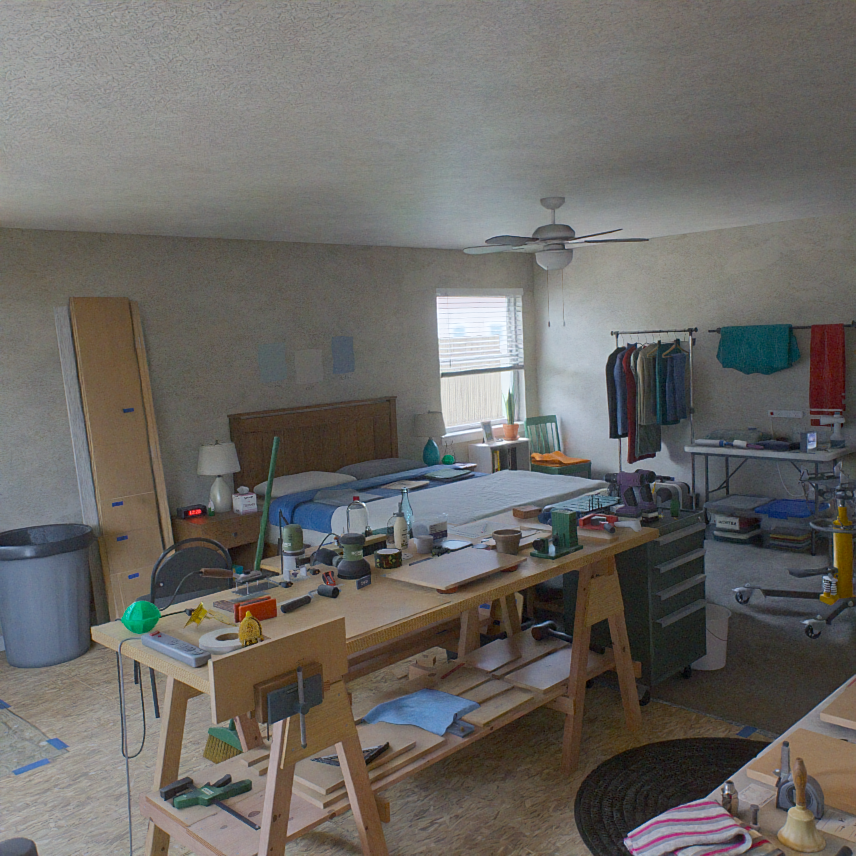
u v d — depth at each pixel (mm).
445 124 3079
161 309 5819
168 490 5900
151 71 2334
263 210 4901
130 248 5654
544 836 3020
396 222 5706
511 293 8289
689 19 2138
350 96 2662
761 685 4164
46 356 5305
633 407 7430
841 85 2842
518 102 2830
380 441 7154
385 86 2573
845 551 5061
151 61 2253
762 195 5323
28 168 3499
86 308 5420
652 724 3813
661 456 7784
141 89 2493
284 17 1988
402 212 5250
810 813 1664
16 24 1964
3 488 5160
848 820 1734
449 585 2896
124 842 3117
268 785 2449
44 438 5314
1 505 5155
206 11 1932
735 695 4067
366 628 2607
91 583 5551
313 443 6673
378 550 3338
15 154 3243
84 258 5447
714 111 3097
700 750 3541
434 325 7626
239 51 2205
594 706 4017
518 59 2380
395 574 3054
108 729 4036
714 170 4330
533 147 3547
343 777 2764
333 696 2551
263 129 3025
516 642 3974
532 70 2488
